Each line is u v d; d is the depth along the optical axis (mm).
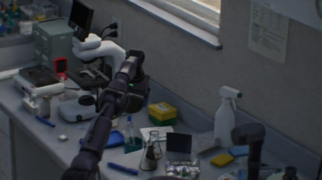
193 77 3429
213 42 3221
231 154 3014
